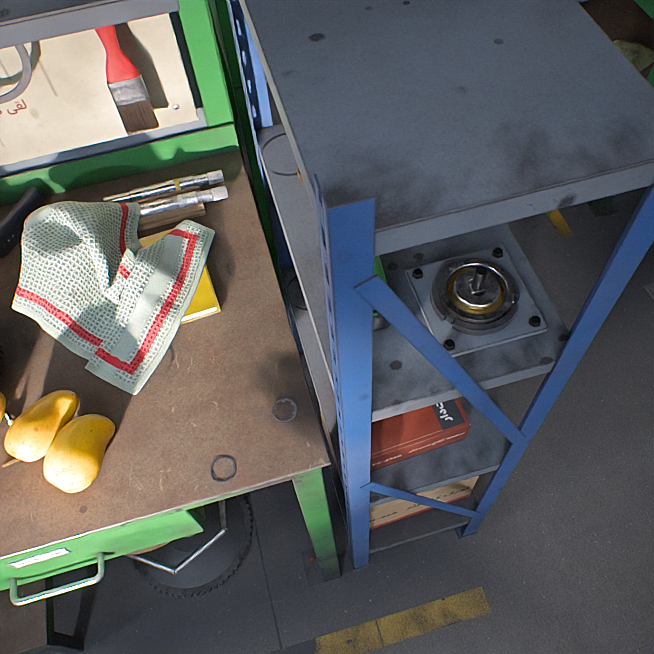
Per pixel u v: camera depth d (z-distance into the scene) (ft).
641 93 1.820
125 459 2.788
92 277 3.099
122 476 2.747
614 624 4.895
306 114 1.860
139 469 2.759
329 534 3.905
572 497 5.426
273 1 2.179
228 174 3.684
